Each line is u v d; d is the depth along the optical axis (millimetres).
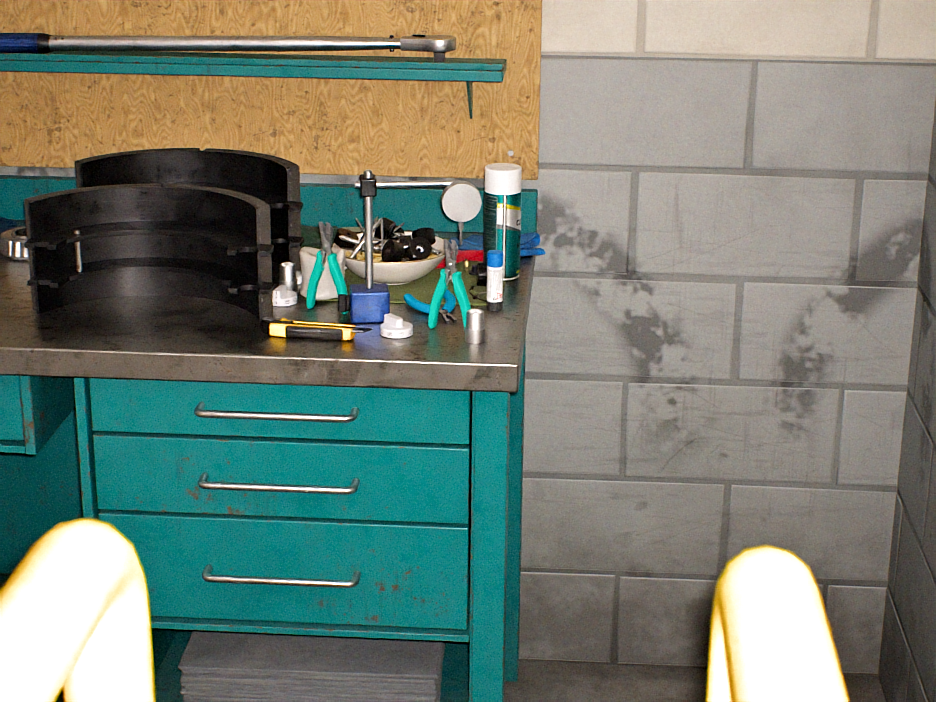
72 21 3080
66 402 2746
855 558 3334
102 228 2674
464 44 3041
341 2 3033
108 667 1039
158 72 2965
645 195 3129
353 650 2955
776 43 3023
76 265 2659
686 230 3145
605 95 3075
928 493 2988
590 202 3140
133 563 1018
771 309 3182
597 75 3064
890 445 3251
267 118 3111
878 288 3154
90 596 938
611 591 3394
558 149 3113
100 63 2968
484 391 2477
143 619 1048
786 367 3216
